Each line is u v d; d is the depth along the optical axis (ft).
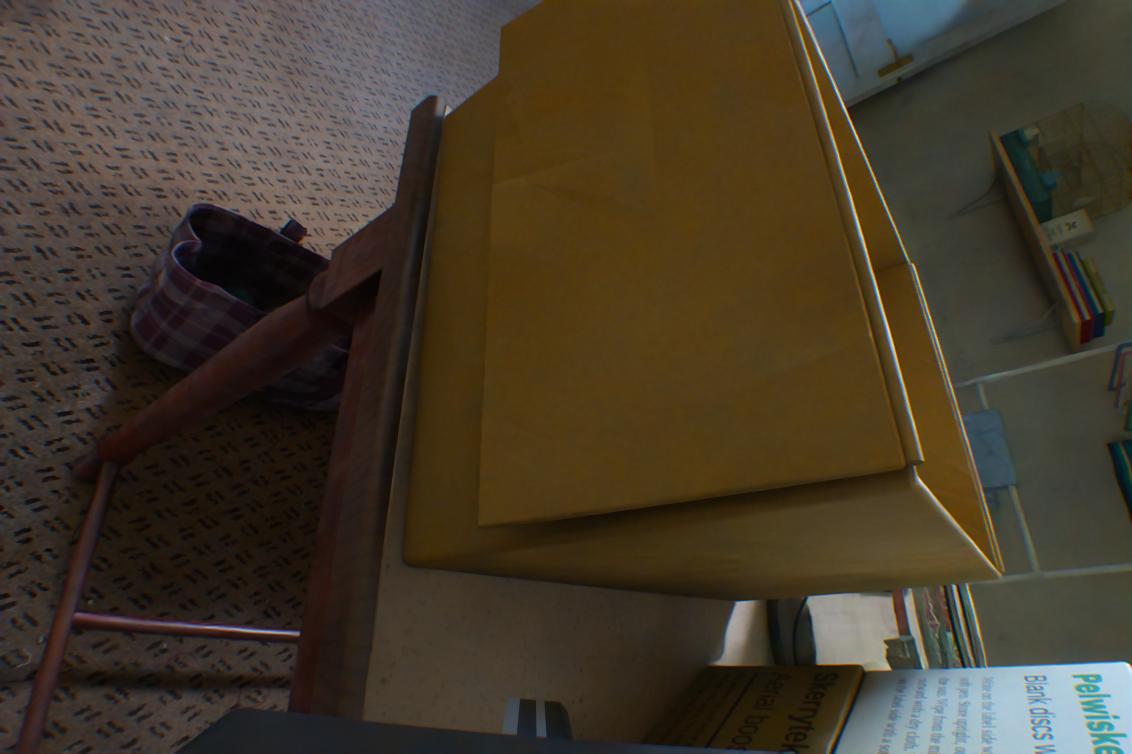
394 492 0.637
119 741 2.127
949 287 7.421
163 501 2.484
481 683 0.657
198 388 1.474
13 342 2.201
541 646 0.748
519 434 0.496
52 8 2.604
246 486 2.785
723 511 0.410
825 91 0.839
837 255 0.398
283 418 3.028
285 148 3.479
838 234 0.402
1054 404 6.267
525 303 0.546
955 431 1.073
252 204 3.207
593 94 0.598
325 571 0.839
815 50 0.779
